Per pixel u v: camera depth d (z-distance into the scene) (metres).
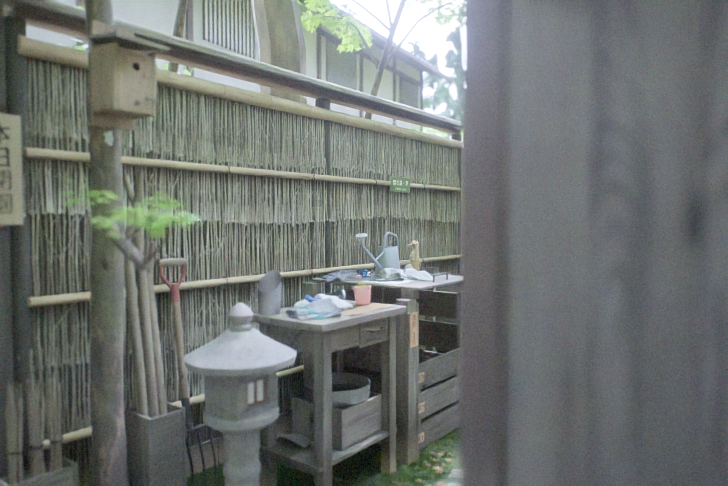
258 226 2.913
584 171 0.739
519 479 0.807
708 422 0.664
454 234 4.598
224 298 2.753
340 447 2.333
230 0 9.484
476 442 0.840
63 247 2.137
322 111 3.227
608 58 0.716
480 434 0.835
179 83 2.479
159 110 2.448
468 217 0.836
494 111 0.805
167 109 2.469
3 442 1.958
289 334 2.289
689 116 0.665
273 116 2.976
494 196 0.810
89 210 2.197
